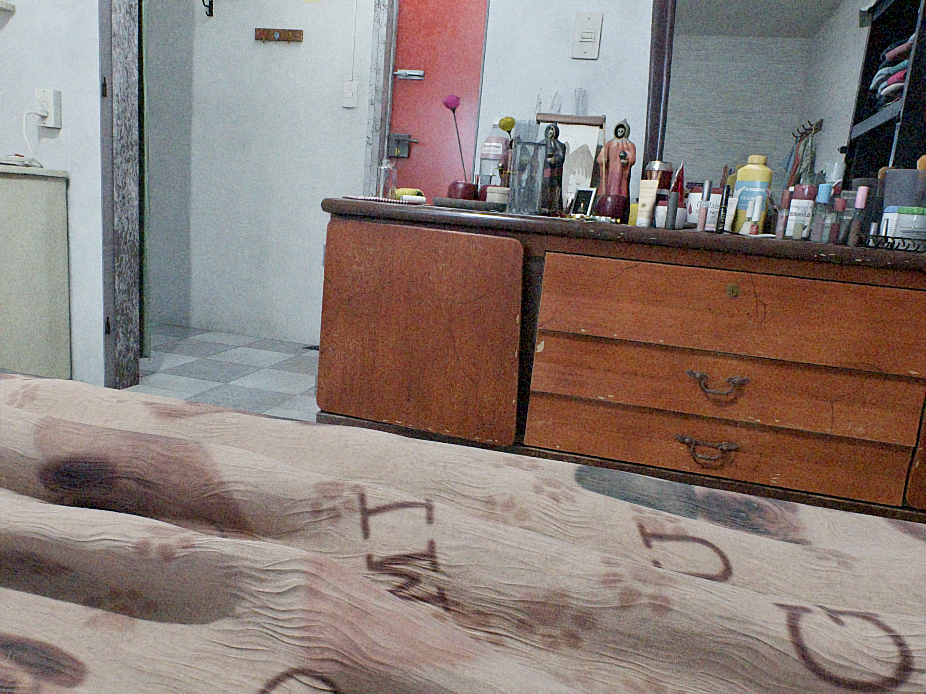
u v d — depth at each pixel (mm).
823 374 1370
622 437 1487
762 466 1426
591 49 1835
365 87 3184
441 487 597
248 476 509
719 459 1444
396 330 1551
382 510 475
